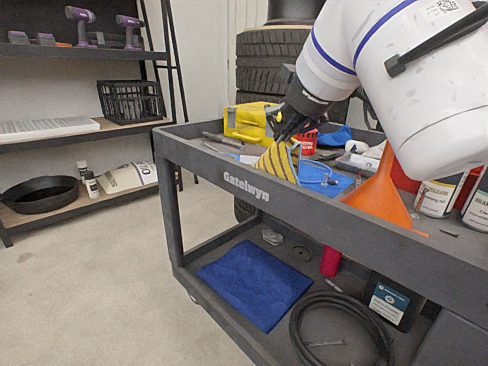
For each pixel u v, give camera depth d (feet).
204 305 3.174
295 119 1.413
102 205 5.902
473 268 0.993
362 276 3.656
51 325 3.544
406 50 0.672
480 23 0.593
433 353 1.222
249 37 4.073
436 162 0.635
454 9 0.641
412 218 1.658
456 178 1.536
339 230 1.392
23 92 5.509
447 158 0.614
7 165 5.758
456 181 1.544
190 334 3.490
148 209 6.370
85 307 3.814
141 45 6.034
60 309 3.771
